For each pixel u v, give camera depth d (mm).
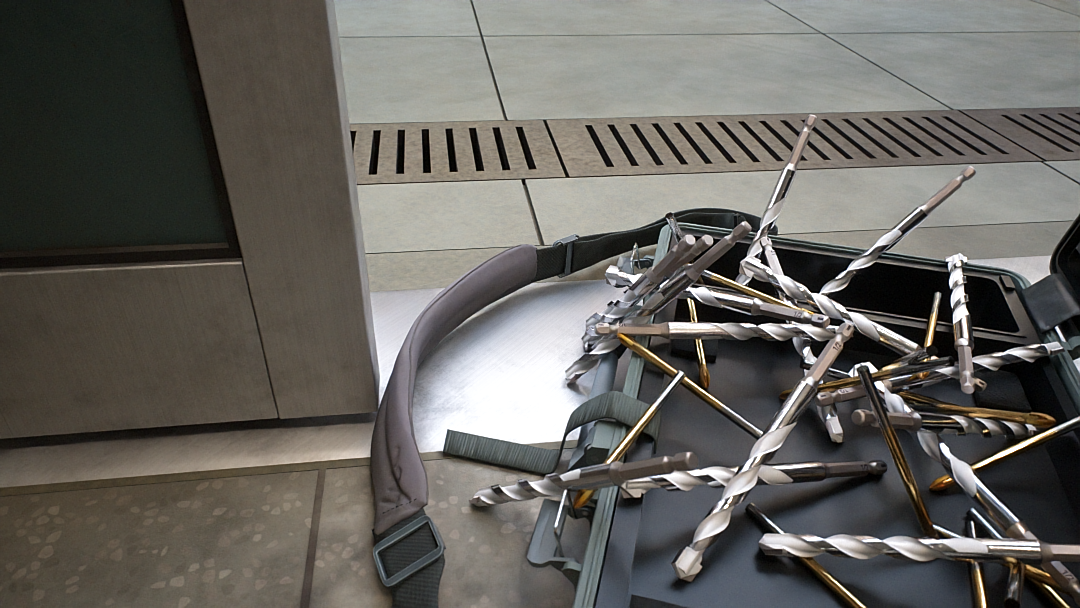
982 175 759
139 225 352
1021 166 781
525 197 685
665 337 422
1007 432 386
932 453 362
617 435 363
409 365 419
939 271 500
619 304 433
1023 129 873
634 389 389
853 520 357
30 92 312
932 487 373
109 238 353
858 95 959
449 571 353
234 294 369
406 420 388
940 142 840
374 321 513
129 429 420
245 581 345
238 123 321
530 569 355
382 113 853
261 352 391
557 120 851
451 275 570
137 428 408
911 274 506
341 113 329
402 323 512
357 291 377
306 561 354
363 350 398
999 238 646
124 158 333
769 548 332
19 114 316
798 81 1000
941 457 354
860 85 994
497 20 1223
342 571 351
